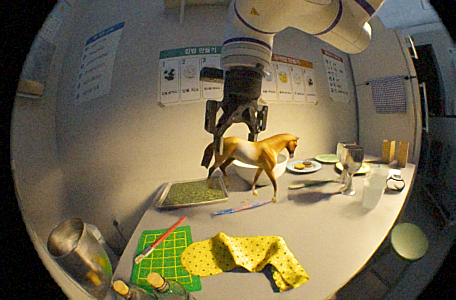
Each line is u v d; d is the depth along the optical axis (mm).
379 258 223
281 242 192
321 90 759
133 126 493
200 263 166
